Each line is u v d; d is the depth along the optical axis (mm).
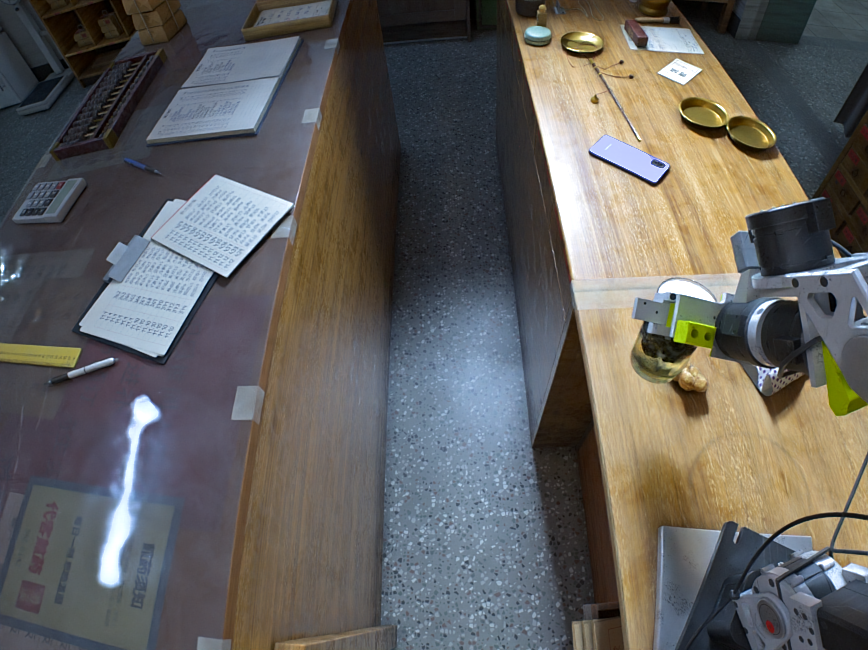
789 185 892
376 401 1449
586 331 750
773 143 934
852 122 2140
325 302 972
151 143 951
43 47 3062
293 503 728
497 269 1915
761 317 367
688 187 902
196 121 958
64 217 854
